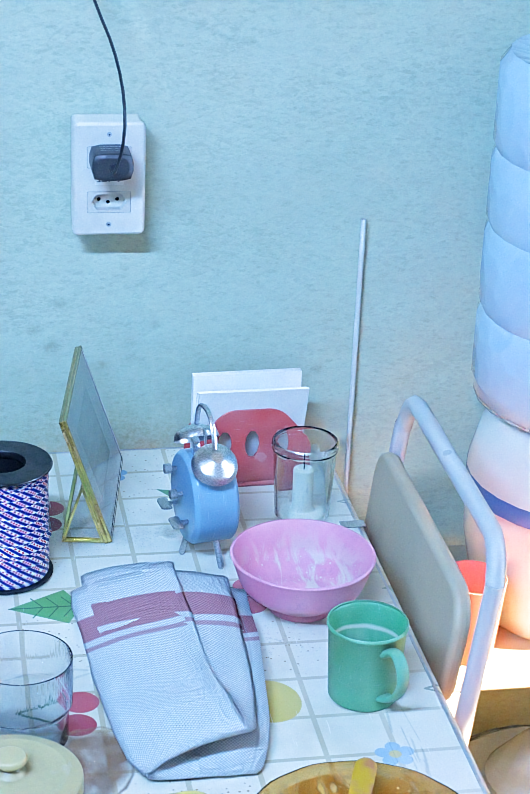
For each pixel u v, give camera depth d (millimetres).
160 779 1516
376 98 1983
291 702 1634
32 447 1803
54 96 1920
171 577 1774
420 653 1717
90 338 2036
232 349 2072
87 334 2034
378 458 2162
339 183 2015
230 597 1761
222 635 1696
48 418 2066
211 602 1744
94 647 1691
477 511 1716
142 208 1942
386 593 1813
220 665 1646
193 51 1927
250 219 2014
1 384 2040
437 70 1983
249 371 1995
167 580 1770
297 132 1983
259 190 2002
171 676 1627
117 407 2076
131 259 2008
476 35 1974
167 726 1541
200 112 1955
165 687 1608
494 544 1675
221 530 1820
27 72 1904
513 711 2346
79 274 2004
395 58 1969
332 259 2049
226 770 1529
